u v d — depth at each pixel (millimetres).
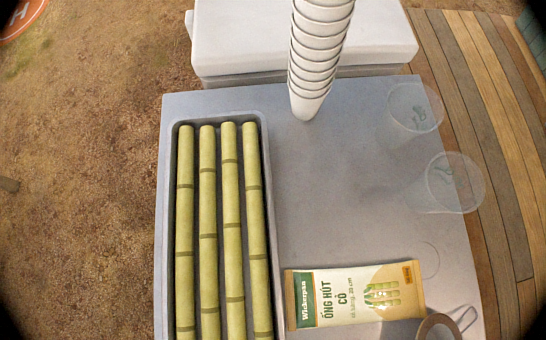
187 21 637
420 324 387
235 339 396
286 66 598
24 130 1521
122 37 1740
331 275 432
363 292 414
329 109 564
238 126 551
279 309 408
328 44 341
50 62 1698
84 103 1569
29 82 1649
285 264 465
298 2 299
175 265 441
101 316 1176
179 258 437
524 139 1440
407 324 427
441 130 1464
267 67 596
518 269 1203
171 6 1824
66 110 1557
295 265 464
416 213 489
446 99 1532
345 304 409
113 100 1569
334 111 562
